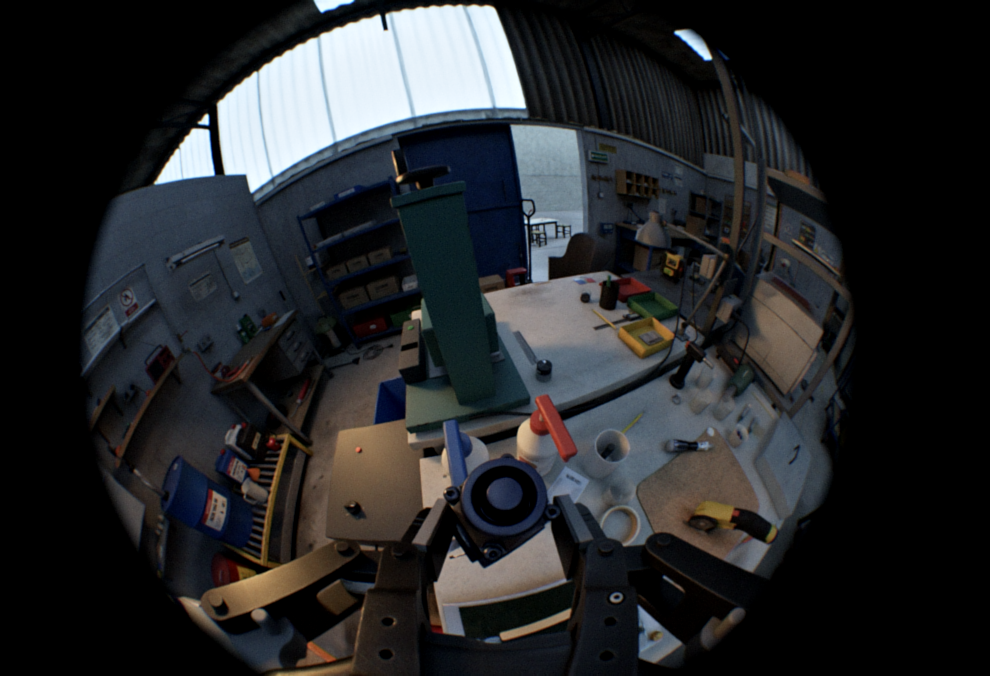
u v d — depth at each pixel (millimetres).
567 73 1019
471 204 2260
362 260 1928
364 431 677
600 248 1089
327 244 1674
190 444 559
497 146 1835
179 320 634
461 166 1952
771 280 249
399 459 582
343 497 488
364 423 1579
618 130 1544
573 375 553
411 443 485
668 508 251
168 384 487
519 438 359
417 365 550
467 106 1389
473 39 704
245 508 646
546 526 324
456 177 2028
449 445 271
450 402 513
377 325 2360
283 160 1255
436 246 285
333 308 2513
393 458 586
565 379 548
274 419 1356
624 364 538
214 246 827
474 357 420
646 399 482
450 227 272
